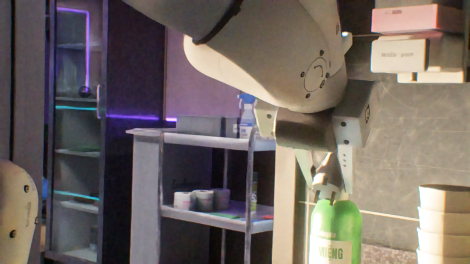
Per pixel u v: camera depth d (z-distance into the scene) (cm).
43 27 206.8
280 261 132.1
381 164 119.0
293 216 130.0
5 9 192.6
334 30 69.2
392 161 117.6
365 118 74.5
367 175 120.8
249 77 61.7
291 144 75.9
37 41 205.6
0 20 191.7
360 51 121.4
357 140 74.8
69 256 418.2
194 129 341.8
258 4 54.4
